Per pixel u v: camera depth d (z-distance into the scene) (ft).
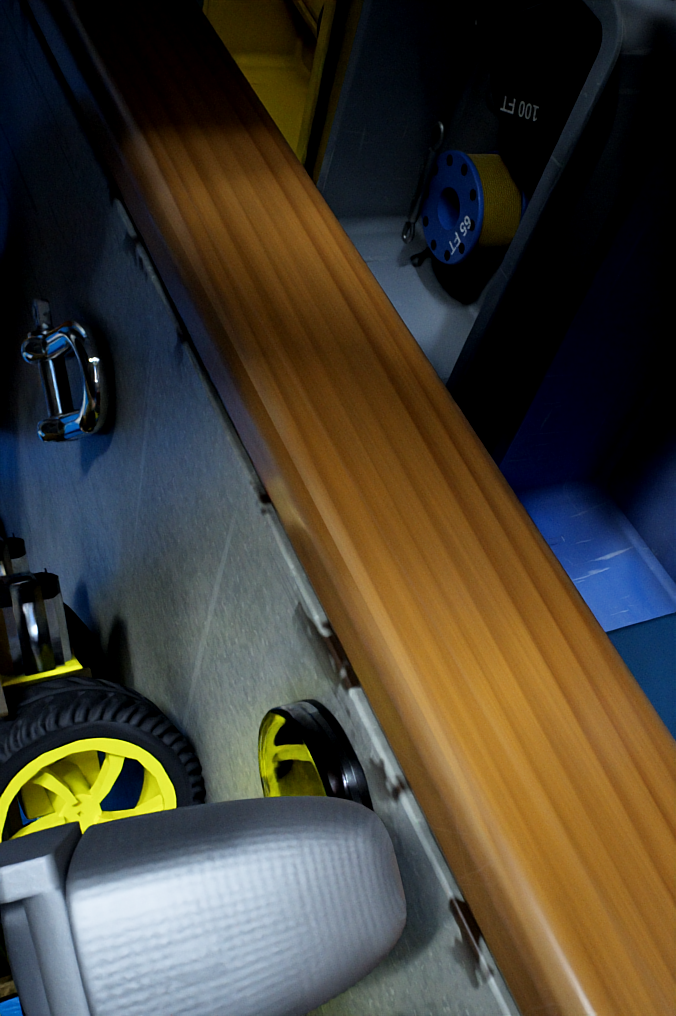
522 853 0.434
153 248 0.676
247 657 0.677
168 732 0.823
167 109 0.725
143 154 0.686
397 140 2.549
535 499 2.279
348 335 0.621
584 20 1.983
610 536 2.266
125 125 0.703
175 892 0.297
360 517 0.529
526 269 2.026
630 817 0.459
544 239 1.972
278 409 0.566
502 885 0.431
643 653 0.613
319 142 2.690
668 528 2.173
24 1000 0.333
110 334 0.830
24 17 0.873
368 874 0.318
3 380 1.427
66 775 0.848
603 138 1.807
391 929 0.323
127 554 0.941
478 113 2.470
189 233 0.644
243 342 0.593
